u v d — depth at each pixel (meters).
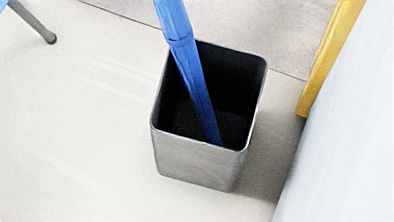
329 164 1.083
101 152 2.170
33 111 2.187
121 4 2.238
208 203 2.149
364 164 0.752
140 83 2.202
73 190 2.153
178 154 1.860
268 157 2.170
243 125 2.180
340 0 1.793
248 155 2.171
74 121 2.183
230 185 2.051
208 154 1.783
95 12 2.234
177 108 2.187
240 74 1.881
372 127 0.785
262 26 2.230
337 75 1.527
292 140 2.178
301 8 2.239
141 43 2.220
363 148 0.798
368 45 1.119
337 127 1.154
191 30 1.684
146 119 2.185
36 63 2.209
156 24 2.229
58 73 2.205
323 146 1.281
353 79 1.167
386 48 0.897
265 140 2.178
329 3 2.242
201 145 1.721
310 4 2.241
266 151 2.173
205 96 1.835
